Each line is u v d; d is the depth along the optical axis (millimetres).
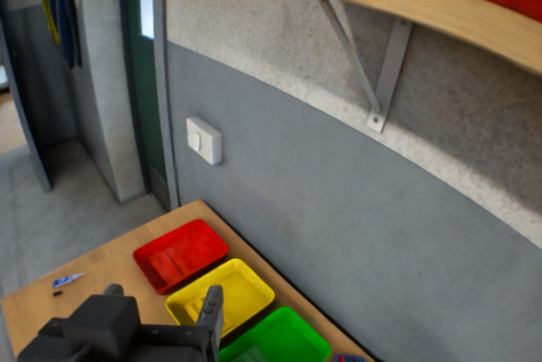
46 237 1737
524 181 294
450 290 426
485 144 312
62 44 1396
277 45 465
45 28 1846
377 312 566
